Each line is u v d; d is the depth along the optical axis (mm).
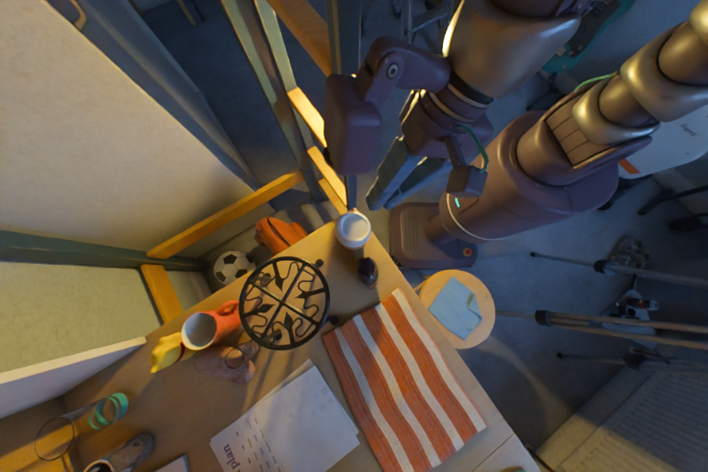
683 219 1306
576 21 117
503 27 123
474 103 167
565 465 916
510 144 465
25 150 475
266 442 455
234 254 1110
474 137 169
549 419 1105
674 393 915
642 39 1204
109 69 445
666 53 254
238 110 1548
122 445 417
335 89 155
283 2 304
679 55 243
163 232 938
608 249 1328
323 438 458
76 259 680
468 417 467
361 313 516
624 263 1244
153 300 886
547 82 1643
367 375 486
